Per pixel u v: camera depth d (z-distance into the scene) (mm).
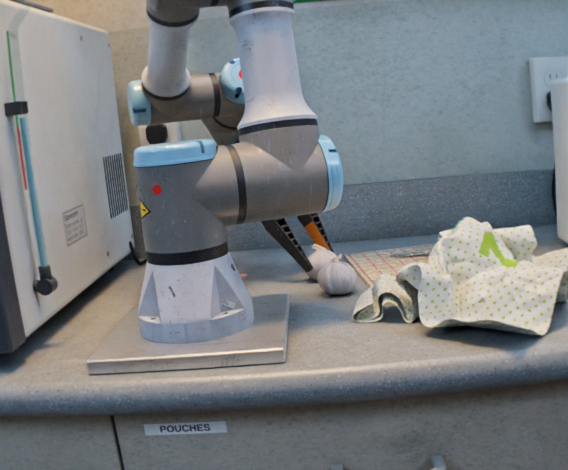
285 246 959
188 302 710
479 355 638
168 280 716
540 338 659
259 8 731
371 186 1202
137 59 1200
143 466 697
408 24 1162
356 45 1175
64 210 889
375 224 1215
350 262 1054
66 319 897
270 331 725
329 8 1165
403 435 674
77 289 912
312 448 682
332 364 658
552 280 682
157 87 858
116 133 1150
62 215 881
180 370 680
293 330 771
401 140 1203
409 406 667
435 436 672
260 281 1005
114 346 720
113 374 682
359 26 1168
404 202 1204
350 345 705
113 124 1136
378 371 641
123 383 661
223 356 674
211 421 682
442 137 1198
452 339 688
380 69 1181
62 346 784
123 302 959
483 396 661
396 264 1008
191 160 699
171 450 691
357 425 674
